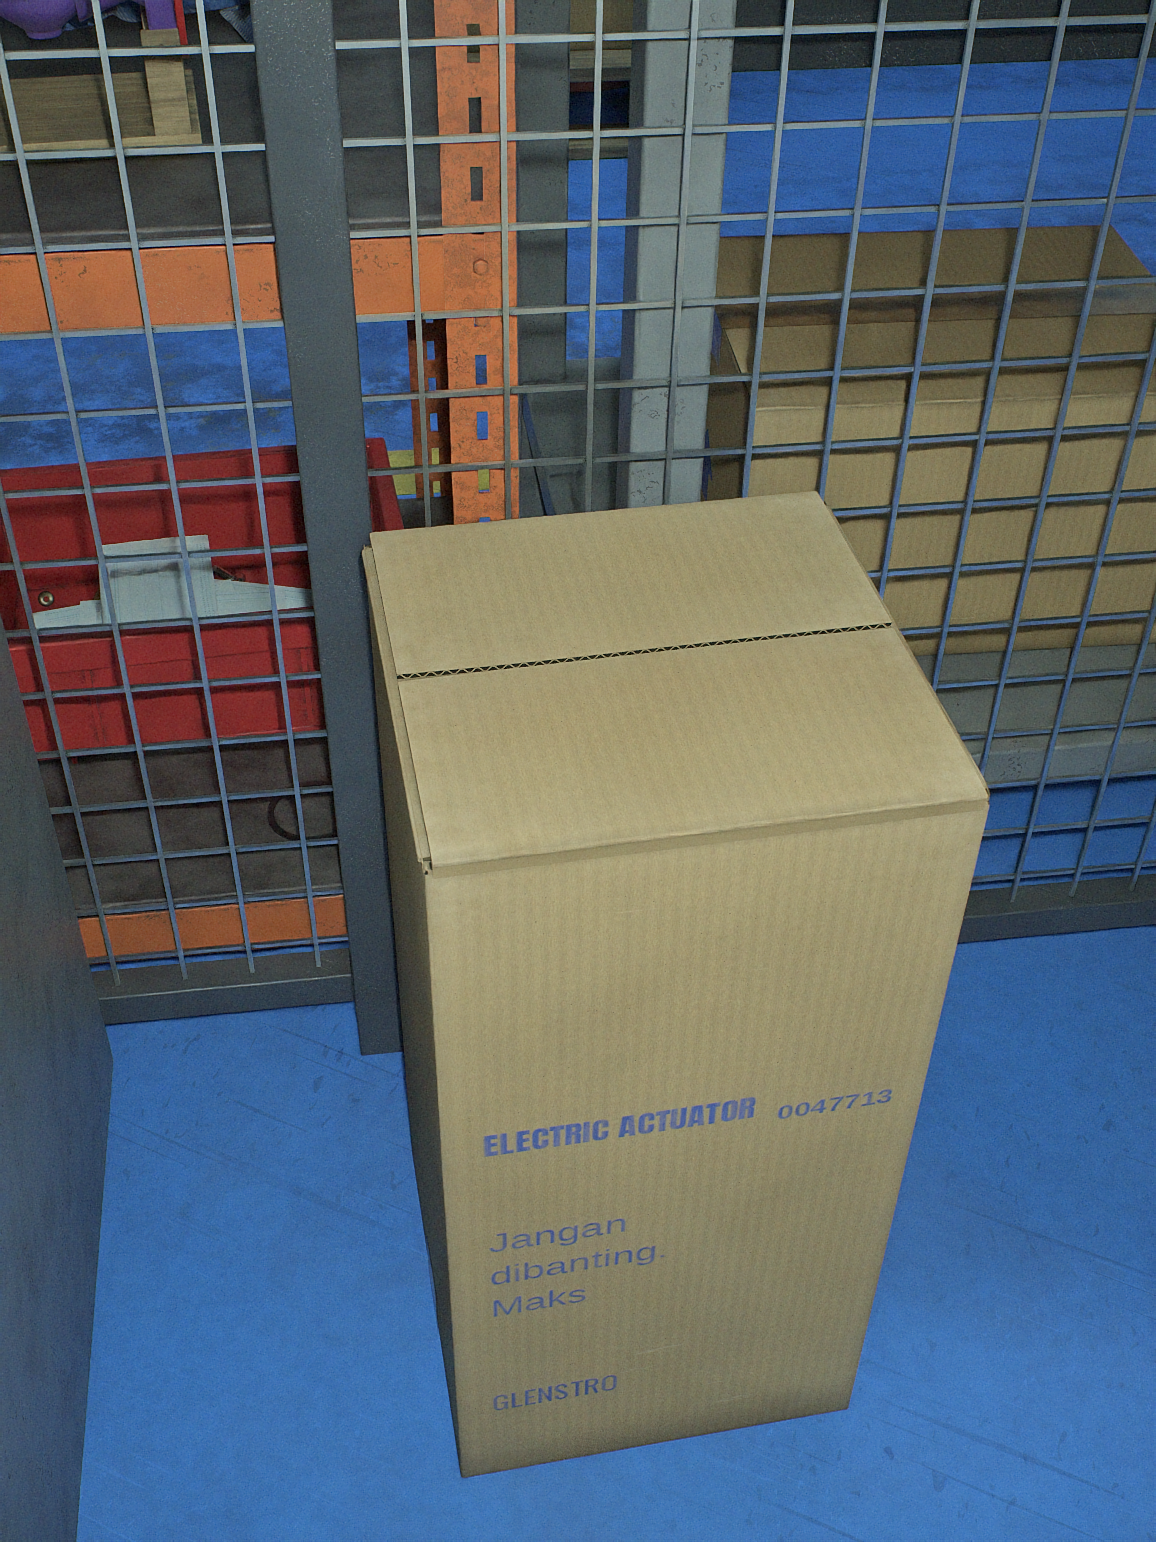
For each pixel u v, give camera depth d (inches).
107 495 59.83
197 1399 44.69
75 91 42.34
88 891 50.89
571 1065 33.16
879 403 49.83
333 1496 42.79
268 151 34.68
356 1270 47.65
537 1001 31.78
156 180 39.43
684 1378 42.00
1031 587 54.86
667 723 31.78
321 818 53.44
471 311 38.43
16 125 34.30
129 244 36.33
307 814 53.57
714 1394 42.77
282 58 33.54
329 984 51.29
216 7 47.02
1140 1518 42.66
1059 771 53.56
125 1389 44.87
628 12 105.39
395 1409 44.56
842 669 33.07
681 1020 32.92
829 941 32.29
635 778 30.60
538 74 61.92
